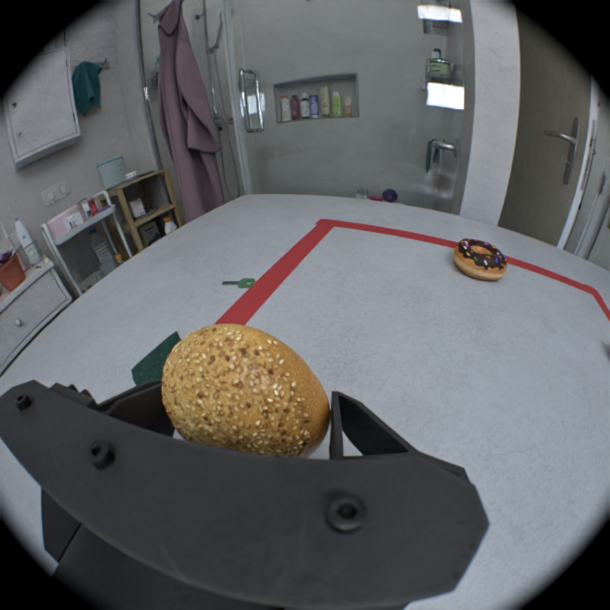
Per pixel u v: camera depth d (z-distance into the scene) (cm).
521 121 55.0
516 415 14.1
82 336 25.8
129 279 37.4
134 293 33.3
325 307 27.1
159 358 19.3
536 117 42.5
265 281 32.1
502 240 40.8
